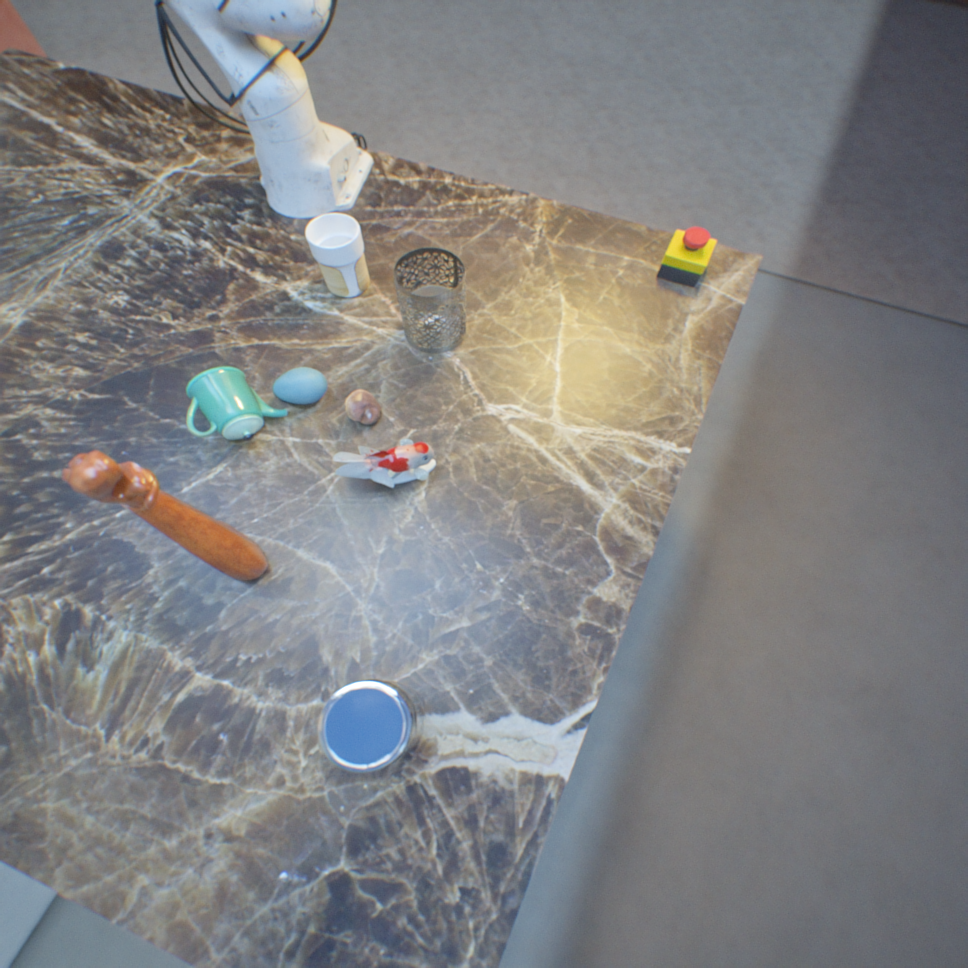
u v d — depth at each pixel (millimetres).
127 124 1118
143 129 1112
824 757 1373
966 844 1300
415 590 733
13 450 819
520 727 665
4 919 1118
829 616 1514
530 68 2503
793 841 1302
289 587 735
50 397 856
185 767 648
